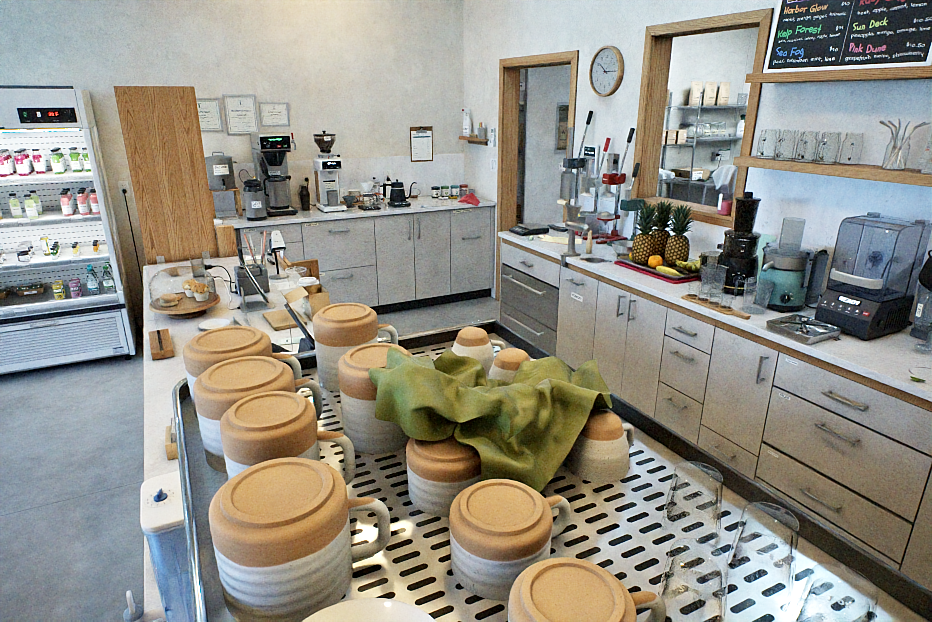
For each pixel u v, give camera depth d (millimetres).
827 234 2736
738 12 2973
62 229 4404
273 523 407
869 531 2154
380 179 5521
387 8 5102
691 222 3431
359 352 655
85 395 3857
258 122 4908
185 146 3264
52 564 2453
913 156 2388
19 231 4290
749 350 2492
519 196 6267
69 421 3545
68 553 2512
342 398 637
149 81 4493
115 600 2275
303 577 419
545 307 3829
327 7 4889
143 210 3277
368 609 410
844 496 2219
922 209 2379
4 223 3927
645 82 3570
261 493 440
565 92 5241
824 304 2394
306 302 2541
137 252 4808
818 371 2233
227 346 693
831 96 2636
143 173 3217
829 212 2712
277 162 4603
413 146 5561
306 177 5210
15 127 3662
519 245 3994
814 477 2316
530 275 3970
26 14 4061
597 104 4003
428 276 5348
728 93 6945
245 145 4927
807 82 2721
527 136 5204
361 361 633
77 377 4108
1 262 3991
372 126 5351
